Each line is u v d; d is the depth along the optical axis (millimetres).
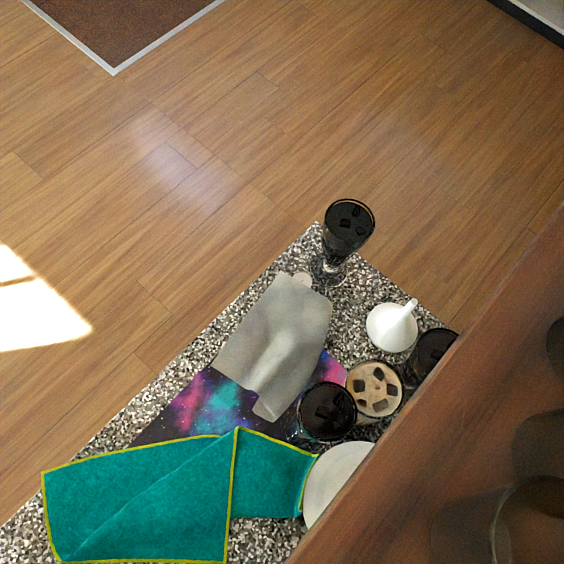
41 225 1995
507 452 365
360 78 2444
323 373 936
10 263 1923
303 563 326
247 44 2462
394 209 2173
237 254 2024
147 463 848
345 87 2413
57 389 1762
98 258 1963
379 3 2658
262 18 2538
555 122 2449
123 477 837
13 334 1821
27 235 1973
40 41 2352
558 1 2608
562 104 2499
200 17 2502
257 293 988
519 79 2538
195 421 883
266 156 2219
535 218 2222
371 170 2241
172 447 861
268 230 2078
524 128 2417
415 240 2124
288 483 851
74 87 2268
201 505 818
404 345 958
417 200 2202
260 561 811
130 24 2443
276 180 2176
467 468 358
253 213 2103
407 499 346
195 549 807
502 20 2694
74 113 2214
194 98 2306
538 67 2583
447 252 2116
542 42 2657
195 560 801
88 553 782
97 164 2125
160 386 902
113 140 2178
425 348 781
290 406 908
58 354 1808
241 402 902
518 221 2208
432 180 2250
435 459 358
